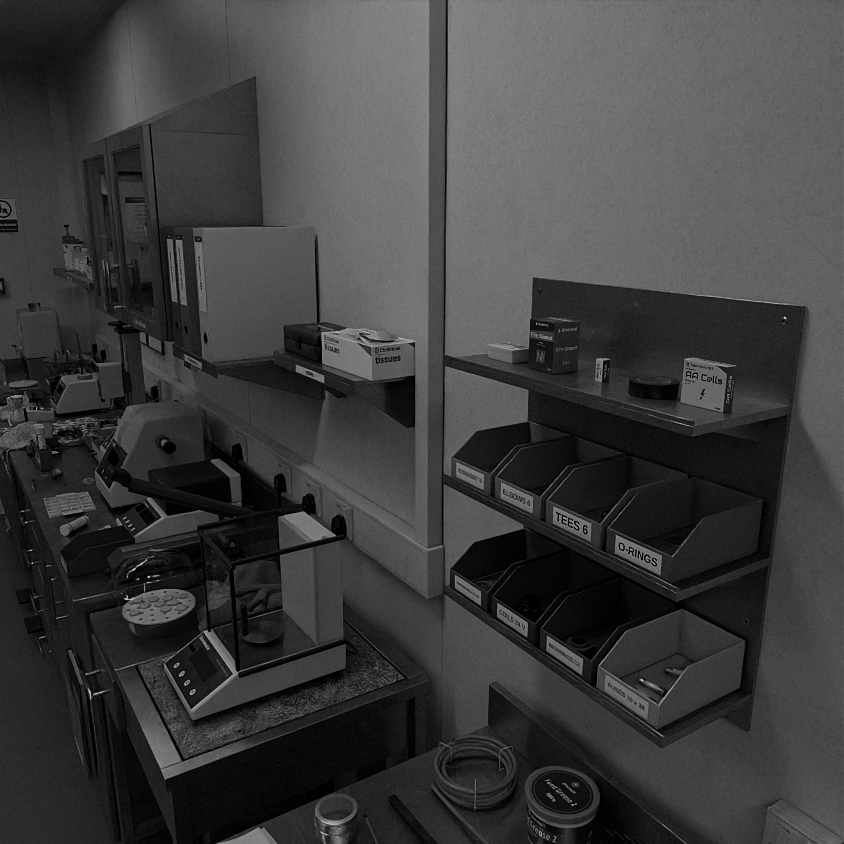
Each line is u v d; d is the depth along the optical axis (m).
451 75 1.415
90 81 3.898
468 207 1.428
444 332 1.552
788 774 1.021
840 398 0.891
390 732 1.677
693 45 0.986
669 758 1.198
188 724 1.528
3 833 2.358
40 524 2.428
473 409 1.506
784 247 0.922
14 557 4.238
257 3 2.081
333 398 2.031
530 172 1.274
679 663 1.106
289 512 2.335
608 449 1.191
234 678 1.544
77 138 4.378
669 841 1.115
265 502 2.502
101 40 3.586
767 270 0.944
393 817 1.254
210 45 2.419
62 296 4.806
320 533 1.642
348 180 1.796
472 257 1.439
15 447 3.190
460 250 1.468
